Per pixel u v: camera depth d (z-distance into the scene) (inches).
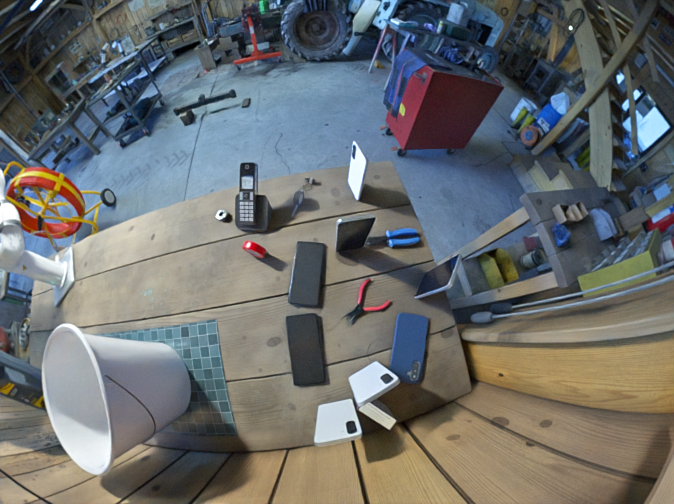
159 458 10.42
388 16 67.53
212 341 16.85
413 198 64.06
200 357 16.22
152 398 9.85
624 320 4.20
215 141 71.59
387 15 67.95
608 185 45.53
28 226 29.11
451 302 50.27
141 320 16.93
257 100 82.35
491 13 66.50
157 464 9.43
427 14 65.37
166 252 19.71
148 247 19.81
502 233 30.53
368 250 20.68
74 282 17.15
